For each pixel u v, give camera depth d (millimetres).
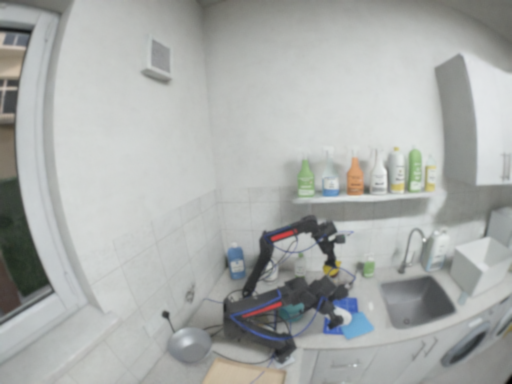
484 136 450
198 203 1077
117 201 562
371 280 959
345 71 923
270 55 1031
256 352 638
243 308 494
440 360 434
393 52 790
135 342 508
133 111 625
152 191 732
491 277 370
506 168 391
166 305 718
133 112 625
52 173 368
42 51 272
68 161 388
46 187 382
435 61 687
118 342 438
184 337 696
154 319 628
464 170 614
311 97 1018
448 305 521
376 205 1014
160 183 781
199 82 1097
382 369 546
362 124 959
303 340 668
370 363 561
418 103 811
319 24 895
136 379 432
